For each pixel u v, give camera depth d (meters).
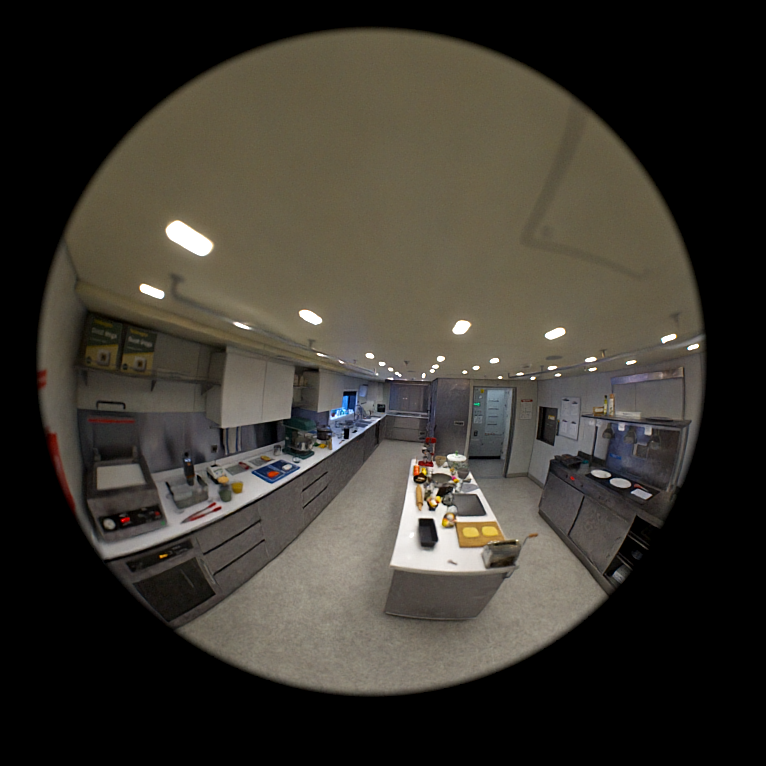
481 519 0.922
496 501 1.987
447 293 0.422
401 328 0.741
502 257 0.251
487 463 3.551
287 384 1.879
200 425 1.099
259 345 1.214
